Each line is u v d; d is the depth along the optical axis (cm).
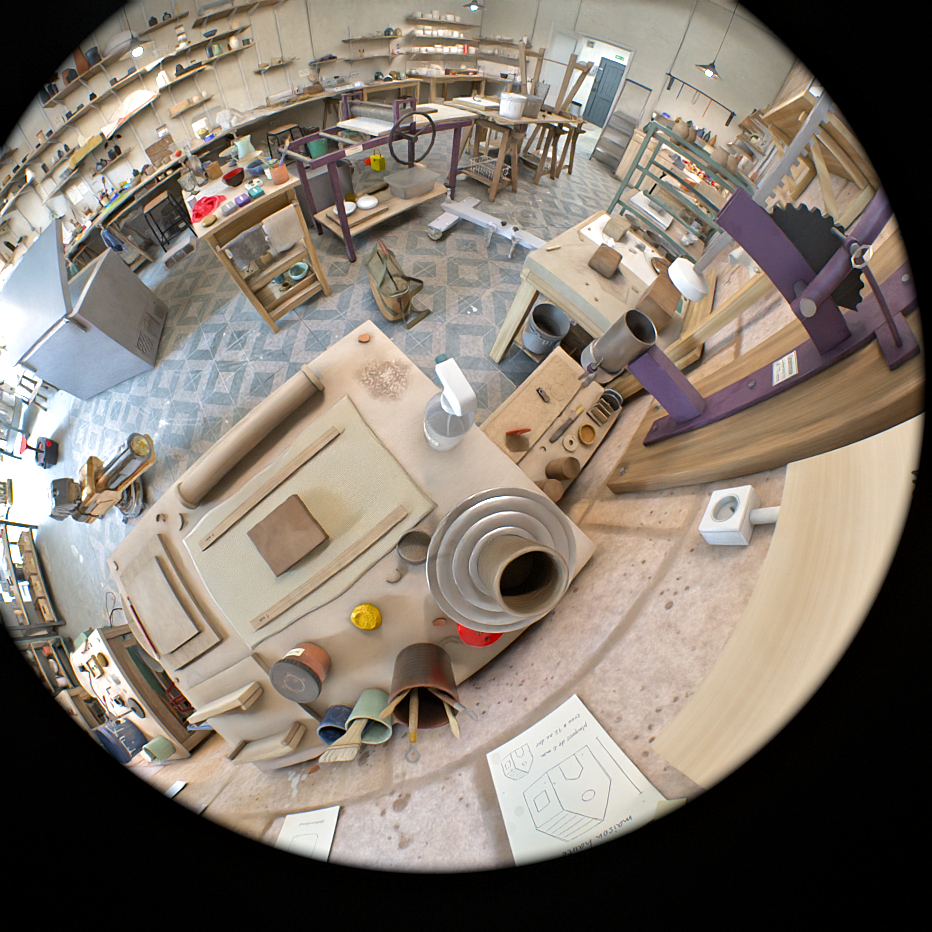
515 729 17.3
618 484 52.3
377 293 145.0
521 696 23.0
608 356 48.1
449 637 35.5
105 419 125.9
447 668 28.4
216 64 111.6
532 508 35.2
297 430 49.0
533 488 46.6
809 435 12.4
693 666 10.2
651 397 78.5
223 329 159.3
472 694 28.9
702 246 104.5
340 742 14.2
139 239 204.6
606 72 323.4
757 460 20.3
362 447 48.4
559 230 213.1
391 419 50.8
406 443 49.2
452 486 46.5
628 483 48.9
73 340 82.2
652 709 9.2
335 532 42.2
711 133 151.1
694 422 38.5
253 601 35.2
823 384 12.2
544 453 84.9
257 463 46.0
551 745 11.8
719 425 31.8
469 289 176.6
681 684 9.5
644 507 42.2
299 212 110.2
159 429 128.8
